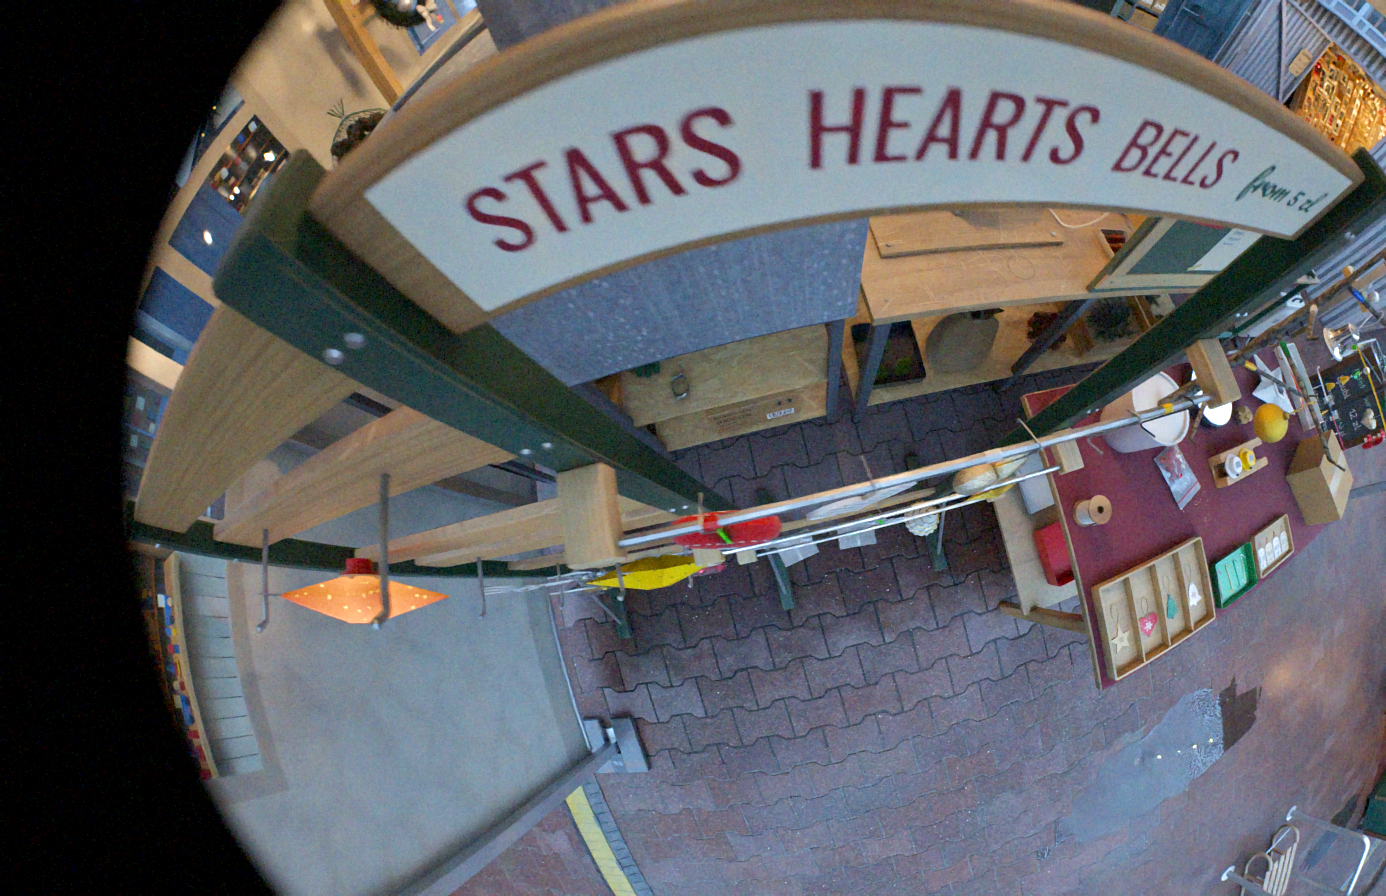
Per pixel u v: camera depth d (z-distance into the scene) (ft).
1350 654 4.884
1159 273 2.861
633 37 0.187
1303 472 2.603
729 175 0.349
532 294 0.410
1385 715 4.339
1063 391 2.827
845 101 0.295
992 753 4.501
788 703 4.566
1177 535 2.627
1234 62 4.610
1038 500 4.434
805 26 0.214
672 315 2.335
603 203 0.327
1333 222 0.465
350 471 0.554
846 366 4.953
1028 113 0.326
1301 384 1.229
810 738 4.467
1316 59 3.099
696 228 0.406
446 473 0.772
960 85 0.290
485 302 0.374
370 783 0.985
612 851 3.641
